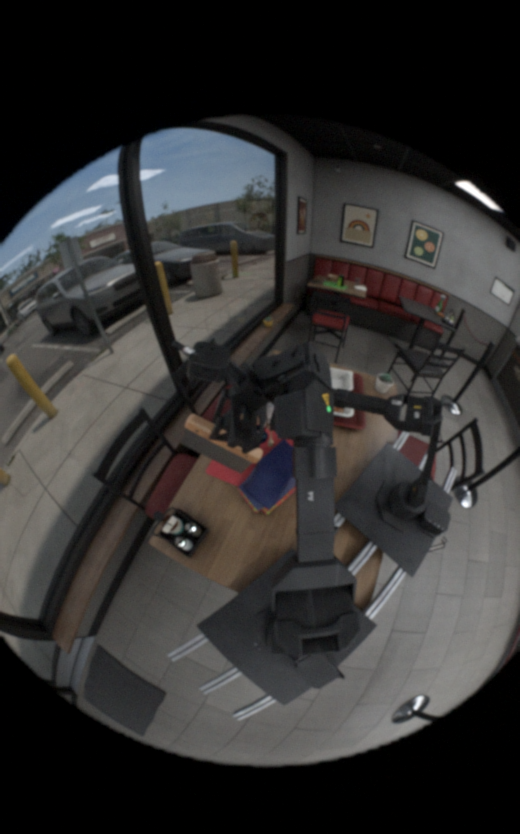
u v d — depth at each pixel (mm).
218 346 256
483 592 893
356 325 3031
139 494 1038
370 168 1064
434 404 389
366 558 579
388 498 670
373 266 2376
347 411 938
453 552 1156
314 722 529
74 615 603
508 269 1104
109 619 928
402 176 952
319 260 2623
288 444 834
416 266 2097
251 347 1797
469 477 753
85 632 737
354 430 904
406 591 1058
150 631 932
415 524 614
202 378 249
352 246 2302
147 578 1148
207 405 1401
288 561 233
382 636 900
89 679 526
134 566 1186
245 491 723
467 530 1234
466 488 1393
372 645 872
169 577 1167
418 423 383
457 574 1049
